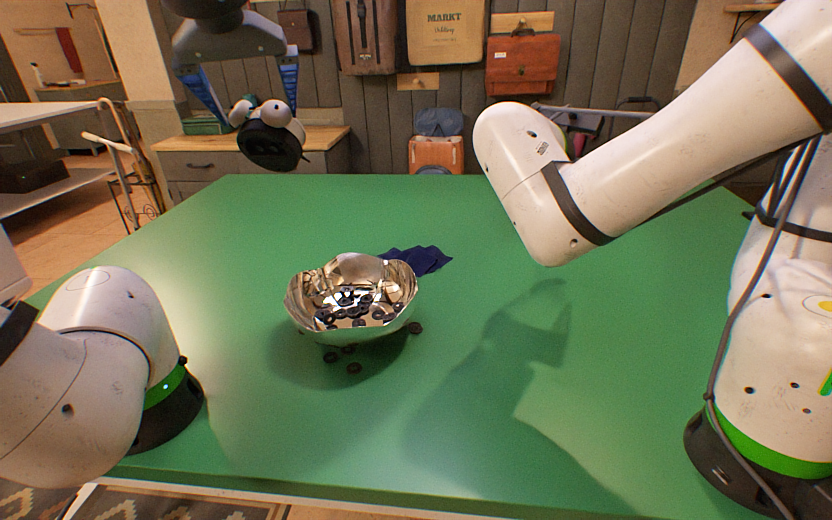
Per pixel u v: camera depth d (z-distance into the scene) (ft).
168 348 2.010
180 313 2.986
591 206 1.553
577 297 2.970
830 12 1.052
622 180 1.473
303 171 6.666
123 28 7.033
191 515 4.154
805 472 1.535
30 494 4.411
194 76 1.782
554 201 1.654
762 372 1.500
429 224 4.144
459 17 6.267
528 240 1.773
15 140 15.836
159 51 7.138
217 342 2.691
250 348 2.627
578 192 1.577
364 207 4.598
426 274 3.321
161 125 7.780
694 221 3.973
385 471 1.868
